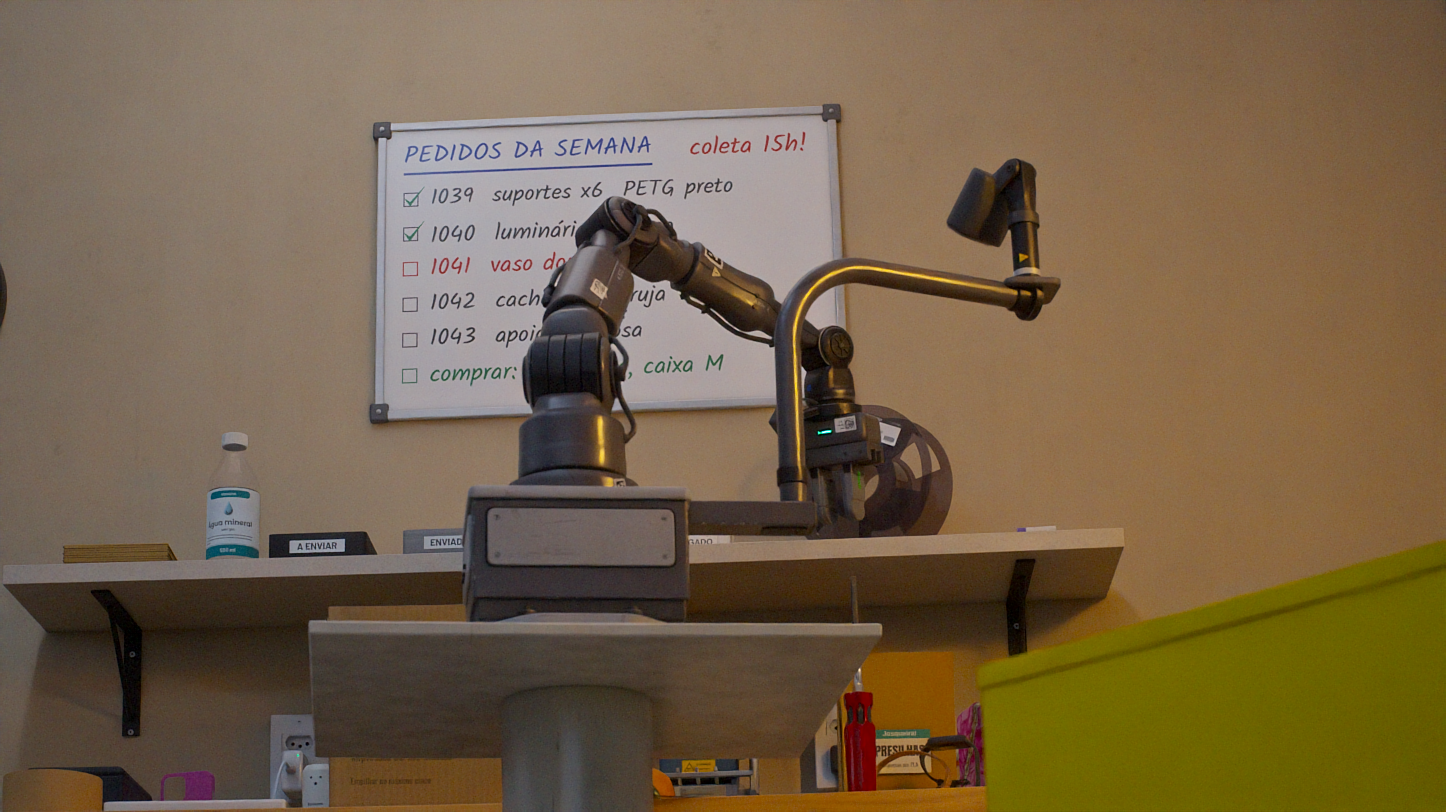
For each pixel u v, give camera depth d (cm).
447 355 403.5
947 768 329.0
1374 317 402.0
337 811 323.4
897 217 408.9
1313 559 391.2
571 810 273.4
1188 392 399.3
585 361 290.6
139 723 388.3
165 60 420.4
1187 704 173.4
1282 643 169.4
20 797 331.3
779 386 292.9
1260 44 415.9
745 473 397.6
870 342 403.1
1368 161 409.6
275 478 399.4
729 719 292.3
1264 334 401.7
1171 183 409.3
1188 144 411.2
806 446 332.9
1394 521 392.5
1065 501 394.9
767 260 406.5
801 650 267.4
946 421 399.1
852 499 330.8
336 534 374.6
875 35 418.0
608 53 418.3
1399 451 395.7
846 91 415.3
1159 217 407.7
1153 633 176.2
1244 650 171.3
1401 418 397.2
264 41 420.8
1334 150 410.2
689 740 300.7
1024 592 377.7
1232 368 400.3
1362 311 402.3
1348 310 402.5
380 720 289.2
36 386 404.8
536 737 276.6
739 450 398.7
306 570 370.1
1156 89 414.0
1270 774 168.0
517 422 400.9
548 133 413.7
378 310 405.5
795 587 380.5
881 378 401.4
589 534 279.8
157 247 411.0
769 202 409.3
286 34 421.0
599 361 292.1
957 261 406.5
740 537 394.7
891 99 414.7
